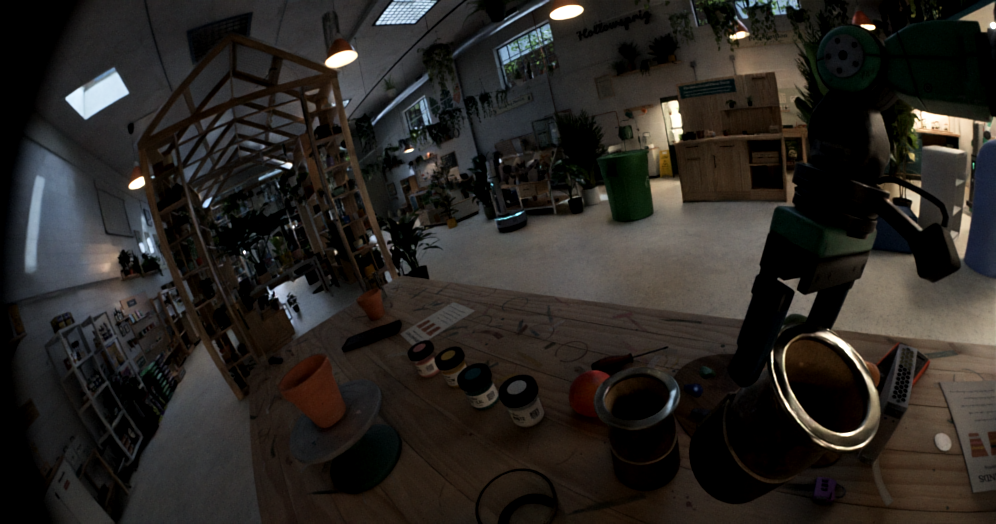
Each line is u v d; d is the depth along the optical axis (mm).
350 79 7385
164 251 1381
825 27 3629
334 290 4937
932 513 173
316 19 3653
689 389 488
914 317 1332
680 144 4155
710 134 4086
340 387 498
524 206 6113
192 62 2070
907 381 233
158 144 1136
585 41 6553
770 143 3895
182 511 778
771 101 3612
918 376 328
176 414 1928
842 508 245
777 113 3647
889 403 228
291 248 11732
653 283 2533
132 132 1698
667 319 692
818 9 3648
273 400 685
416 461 460
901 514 198
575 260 3363
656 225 3852
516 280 3228
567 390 563
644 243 3379
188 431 1623
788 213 143
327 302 4354
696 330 633
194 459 1276
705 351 570
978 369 278
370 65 7126
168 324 3753
